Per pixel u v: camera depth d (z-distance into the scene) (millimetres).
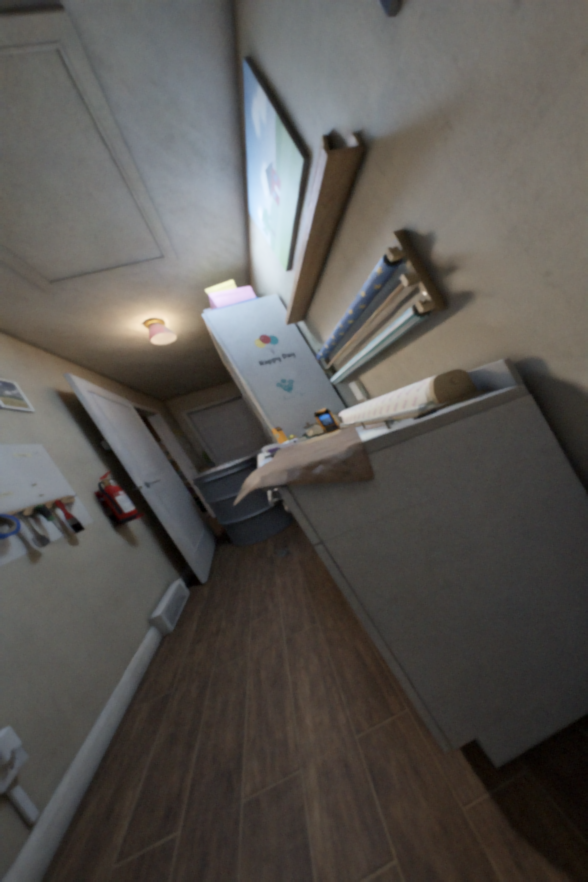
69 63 699
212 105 885
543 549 553
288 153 800
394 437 514
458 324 639
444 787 524
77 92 757
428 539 518
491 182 442
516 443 552
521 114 373
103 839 623
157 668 1120
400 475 514
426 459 522
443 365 752
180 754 751
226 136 985
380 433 527
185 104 860
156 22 687
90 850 611
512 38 344
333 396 1555
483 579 532
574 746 519
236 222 1372
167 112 865
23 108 752
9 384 1373
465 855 442
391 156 560
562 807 456
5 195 934
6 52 651
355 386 1257
